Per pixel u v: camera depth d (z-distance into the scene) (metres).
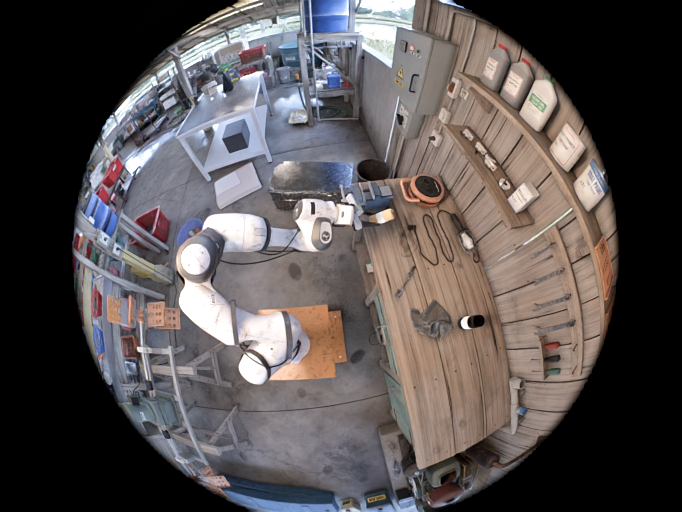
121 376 0.679
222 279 1.820
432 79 0.798
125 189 2.327
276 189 1.796
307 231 0.644
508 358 0.787
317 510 0.654
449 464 0.620
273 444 1.232
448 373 0.785
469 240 0.948
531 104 0.326
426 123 1.186
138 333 1.257
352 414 1.388
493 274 0.914
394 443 1.119
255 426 1.296
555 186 0.442
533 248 0.622
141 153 2.925
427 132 1.216
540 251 0.545
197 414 1.259
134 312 0.748
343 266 1.888
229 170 2.383
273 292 1.787
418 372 0.794
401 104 1.229
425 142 1.285
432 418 0.699
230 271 1.854
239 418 1.312
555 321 0.497
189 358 1.494
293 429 1.314
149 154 2.825
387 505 0.699
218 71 1.521
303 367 0.817
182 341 1.553
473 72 0.587
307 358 0.833
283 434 1.286
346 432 1.317
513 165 0.630
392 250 1.017
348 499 0.923
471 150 0.724
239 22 2.266
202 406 1.309
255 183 2.165
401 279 0.961
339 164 1.915
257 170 2.358
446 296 0.928
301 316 0.905
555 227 0.474
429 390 0.758
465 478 0.563
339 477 1.097
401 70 0.946
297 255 1.925
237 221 0.483
